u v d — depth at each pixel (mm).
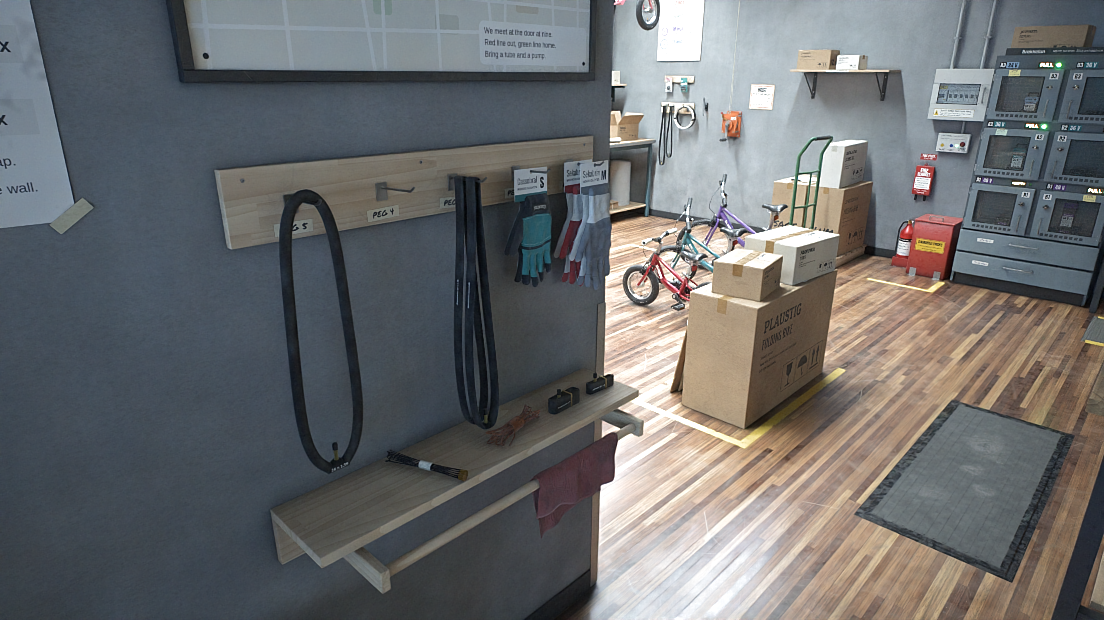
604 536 2458
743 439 3116
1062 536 2475
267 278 1171
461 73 1340
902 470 2874
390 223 1327
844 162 5653
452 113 1373
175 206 1037
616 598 2168
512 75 1436
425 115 1327
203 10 988
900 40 5735
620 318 4640
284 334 1218
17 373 940
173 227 1042
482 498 1720
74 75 909
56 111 904
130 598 1128
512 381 1699
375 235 1308
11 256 905
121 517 1087
